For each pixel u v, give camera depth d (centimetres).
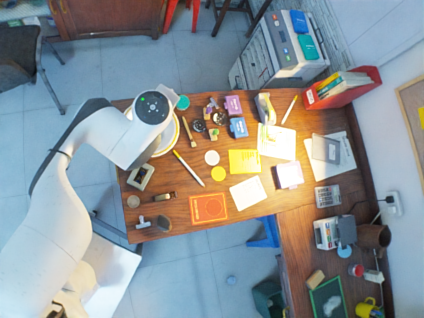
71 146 42.8
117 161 50.4
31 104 162.1
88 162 165.2
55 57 173.0
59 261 31.6
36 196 35.2
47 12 141.5
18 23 150.8
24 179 151.7
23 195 149.6
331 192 118.3
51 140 161.4
